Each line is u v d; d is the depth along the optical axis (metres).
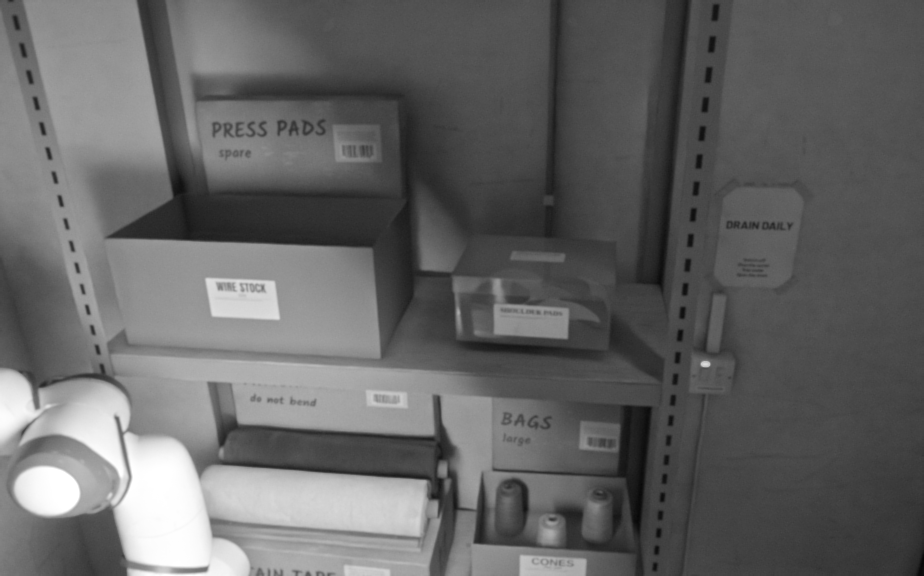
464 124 1.480
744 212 1.472
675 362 1.145
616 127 1.442
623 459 1.749
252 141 1.432
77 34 1.515
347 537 1.474
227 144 1.442
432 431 1.646
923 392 1.576
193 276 1.251
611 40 1.379
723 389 1.597
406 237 1.406
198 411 1.866
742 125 1.408
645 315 1.389
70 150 1.623
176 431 1.902
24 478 0.844
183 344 1.311
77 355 1.847
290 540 1.496
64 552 2.027
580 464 1.586
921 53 1.317
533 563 1.398
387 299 1.285
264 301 1.249
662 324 1.353
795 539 1.773
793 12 1.319
